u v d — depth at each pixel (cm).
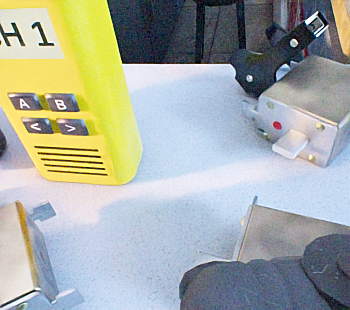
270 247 13.1
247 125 22.0
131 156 18.9
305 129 18.3
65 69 14.3
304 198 17.9
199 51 174.7
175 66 27.4
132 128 18.7
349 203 17.4
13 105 16.1
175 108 23.9
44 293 13.5
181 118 23.2
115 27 134.9
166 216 18.2
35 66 14.4
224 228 17.3
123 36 143.5
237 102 23.6
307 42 19.6
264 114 19.8
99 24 14.1
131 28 152.0
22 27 13.2
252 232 13.6
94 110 15.7
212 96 24.3
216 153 20.7
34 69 14.6
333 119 17.3
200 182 19.4
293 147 18.1
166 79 26.3
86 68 14.2
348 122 17.6
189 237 17.2
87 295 15.8
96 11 13.8
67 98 15.1
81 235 18.0
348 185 18.1
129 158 18.7
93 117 16.0
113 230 18.0
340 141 18.3
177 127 22.6
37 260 14.5
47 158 18.8
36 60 14.2
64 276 16.6
